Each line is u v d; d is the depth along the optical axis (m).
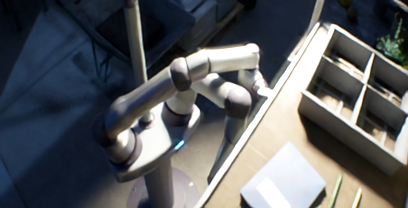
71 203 1.855
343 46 1.049
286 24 3.207
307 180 0.738
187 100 1.263
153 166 1.226
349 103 0.927
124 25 2.211
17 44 2.732
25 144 2.073
